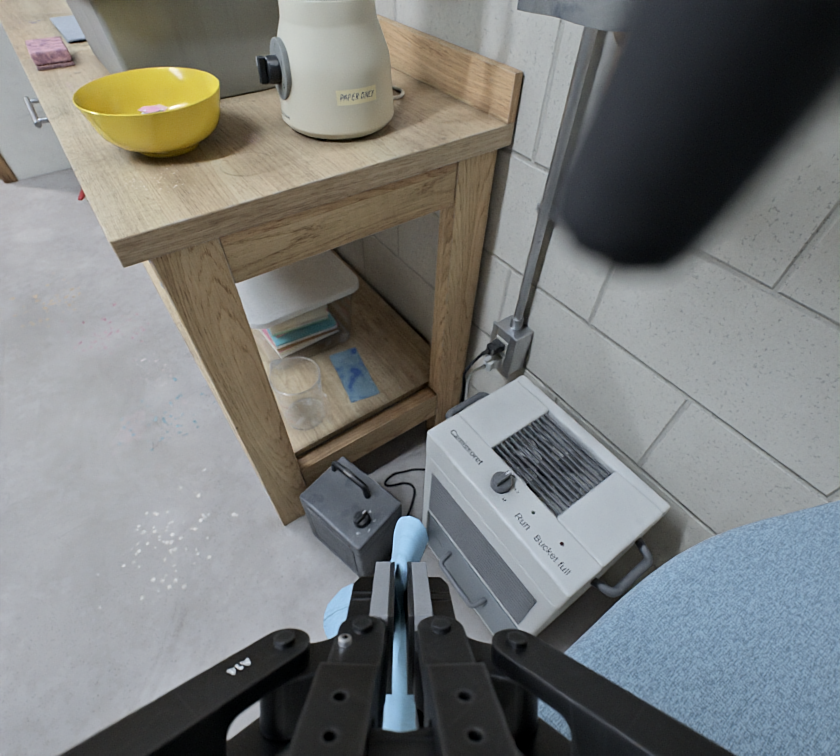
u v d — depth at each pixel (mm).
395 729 187
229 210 556
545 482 737
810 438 575
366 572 1050
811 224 480
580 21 301
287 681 102
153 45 674
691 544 825
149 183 585
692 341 650
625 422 828
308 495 1002
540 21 627
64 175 2387
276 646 106
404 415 1189
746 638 241
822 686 228
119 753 77
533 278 861
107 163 618
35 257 1924
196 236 553
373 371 1247
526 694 104
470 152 718
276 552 1147
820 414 553
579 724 90
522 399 843
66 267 1883
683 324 650
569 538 676
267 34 748
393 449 1344
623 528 687
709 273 589
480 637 1031
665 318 669
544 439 832
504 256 902
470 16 718
